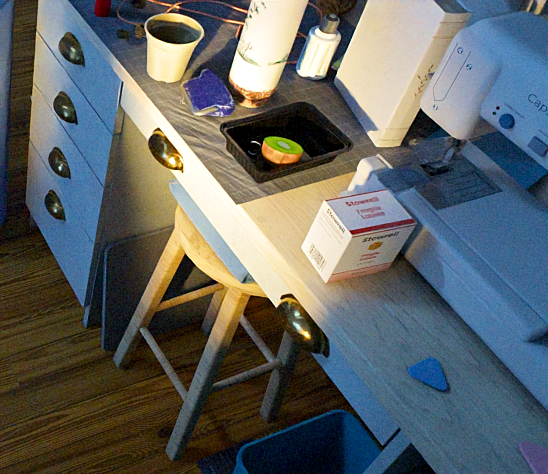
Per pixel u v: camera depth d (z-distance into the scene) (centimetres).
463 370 85.2
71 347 186.6
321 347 95.9
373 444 138.4
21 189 225.3
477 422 80.6
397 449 88.1
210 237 131.2
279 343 189.0
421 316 90.4
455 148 94.2
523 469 77.0
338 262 90.5
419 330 88.9
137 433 170.9
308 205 103.2
